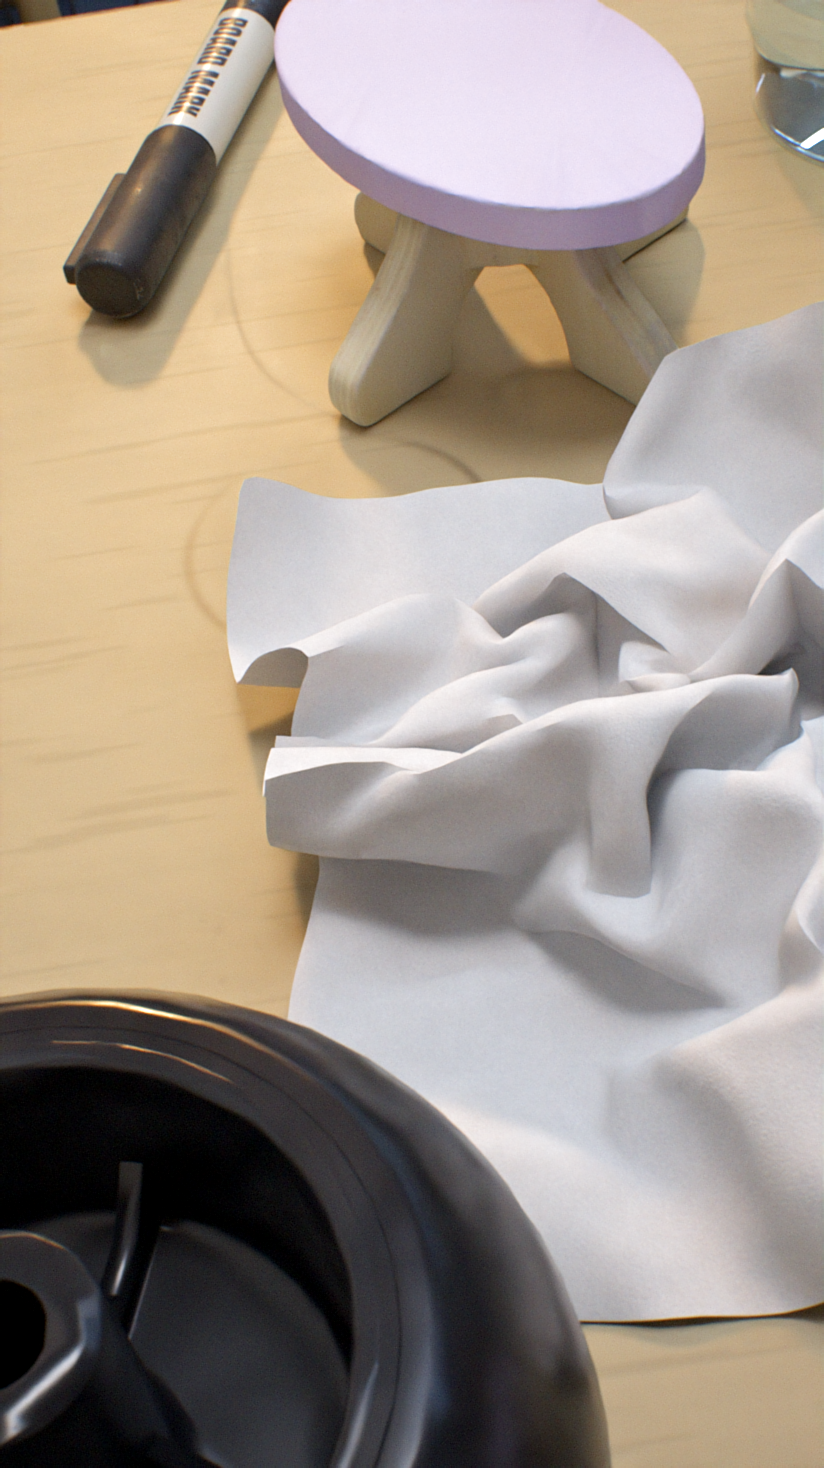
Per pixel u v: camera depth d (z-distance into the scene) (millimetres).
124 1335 266
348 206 523
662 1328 337
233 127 536
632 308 457
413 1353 256
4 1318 268
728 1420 327
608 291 456
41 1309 263
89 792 418
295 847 376
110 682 435
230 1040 286
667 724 362
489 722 396
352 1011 376
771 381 425
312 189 529
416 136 440
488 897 389
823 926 351
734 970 363
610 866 365
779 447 429
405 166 434
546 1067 366
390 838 372
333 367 468
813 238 495
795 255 492
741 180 511
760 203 505
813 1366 330
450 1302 260
